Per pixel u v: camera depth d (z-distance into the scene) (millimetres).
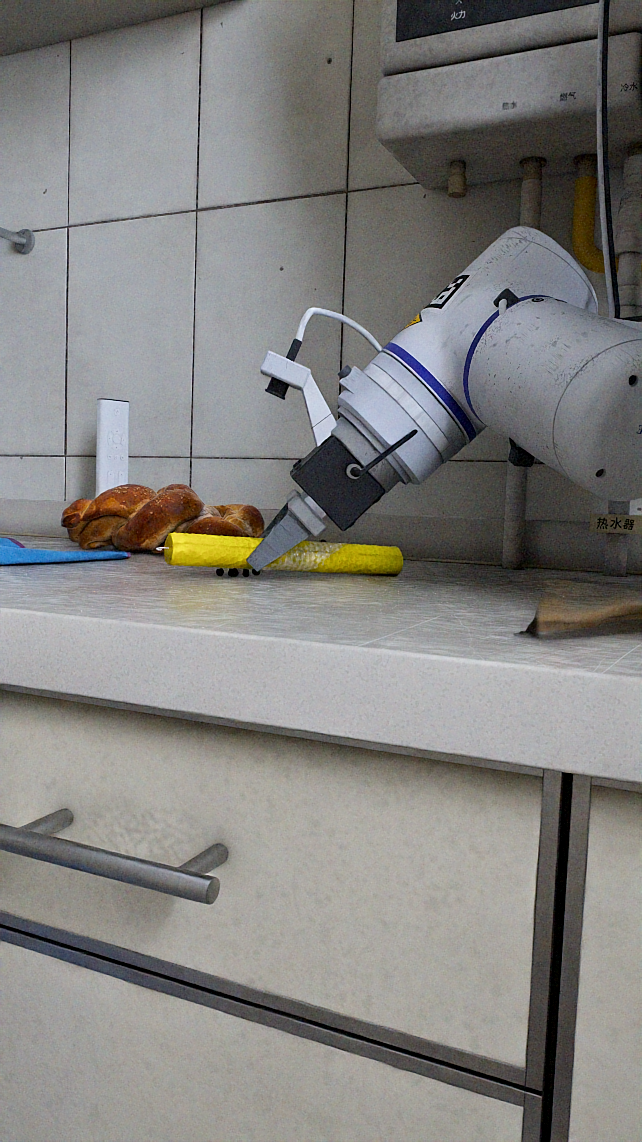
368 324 1000
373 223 990
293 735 409
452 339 635
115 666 427
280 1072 424
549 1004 369
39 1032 489
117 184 1133
